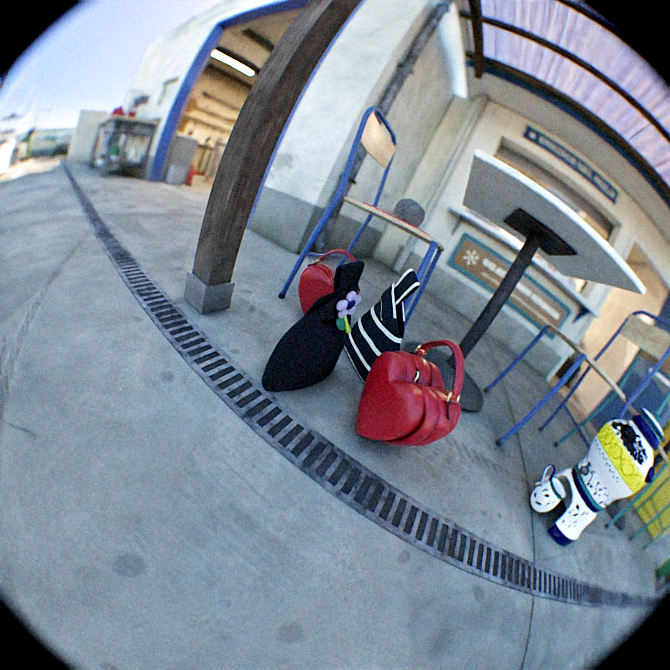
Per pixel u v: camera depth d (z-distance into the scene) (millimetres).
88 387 318
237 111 4988
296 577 247
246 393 504
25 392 213
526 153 1656
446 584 279
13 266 343
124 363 405
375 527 361
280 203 1542
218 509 291
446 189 2172
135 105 2073
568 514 397
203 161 5434
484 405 939
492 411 925
